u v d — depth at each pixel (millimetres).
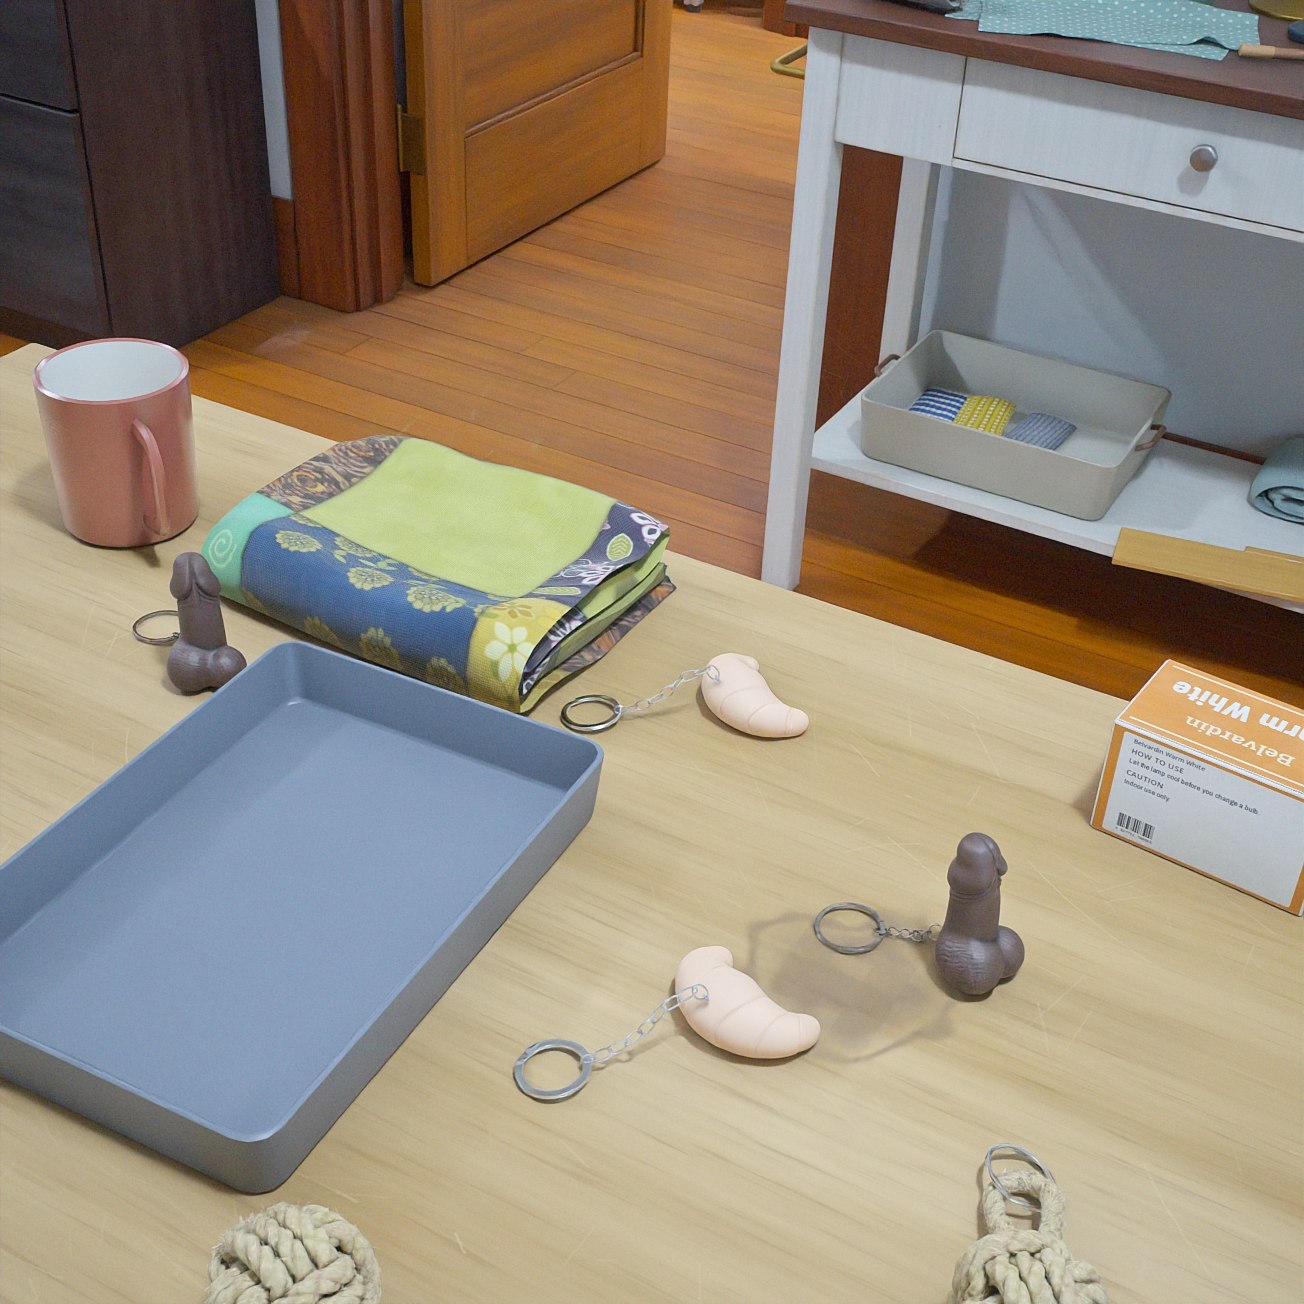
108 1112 644
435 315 3045
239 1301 542
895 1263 620
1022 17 1903
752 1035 683
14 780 817
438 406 2765
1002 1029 714
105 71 2571
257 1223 559
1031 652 2267
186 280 2858
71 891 752
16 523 1004
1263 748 773
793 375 2180
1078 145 1871
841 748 863
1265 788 756
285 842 783
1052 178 1907
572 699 887
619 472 2614
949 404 2403
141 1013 696
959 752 864
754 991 694
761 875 784
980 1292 562
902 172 2348
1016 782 846
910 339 2471
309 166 2920
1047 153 1891
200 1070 674
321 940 734
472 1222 627
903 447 2263
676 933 752
